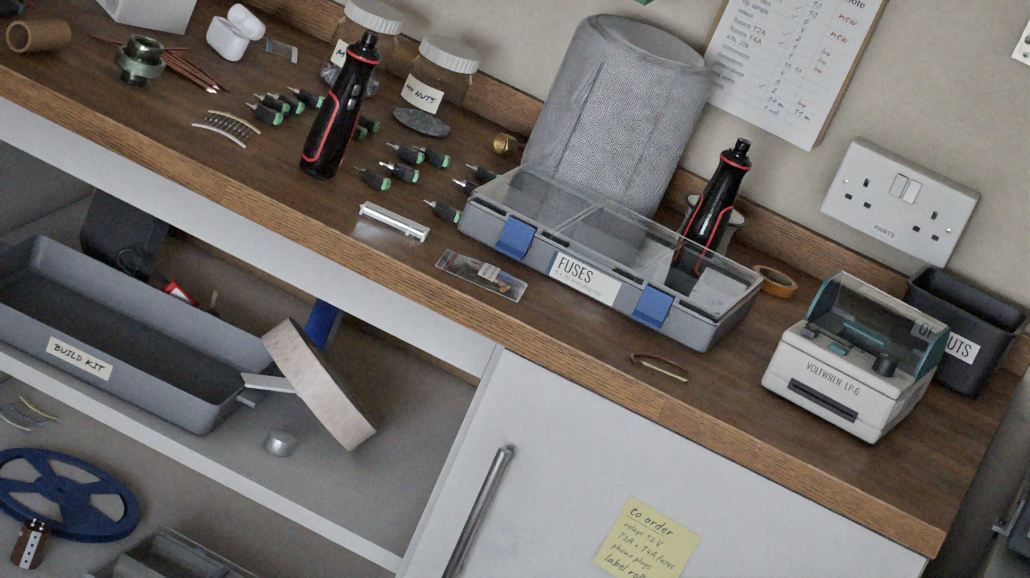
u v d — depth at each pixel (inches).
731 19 116.67
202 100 108.56
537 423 100.96
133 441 127.35
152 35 113.62
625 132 111.52
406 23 121.77
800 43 116.08
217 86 110.86
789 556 99.44
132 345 113.09
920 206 115.60
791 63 116.40
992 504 119.51
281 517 126.17
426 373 122.91
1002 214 116.34
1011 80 114.88
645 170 112.76
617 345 101.53
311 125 110.98
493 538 102.56
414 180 109.04
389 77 121.24
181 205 103.76
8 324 108.31
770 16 116.17
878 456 101.59
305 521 106.01
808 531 99.00
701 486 99.74
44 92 103.01
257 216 101.78
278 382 110.85
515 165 116.69
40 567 113.47
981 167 116.11
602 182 112.38
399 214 105.33
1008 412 118.33
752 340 107.97
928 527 97.37
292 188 103.33
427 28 121.55
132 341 113.45
